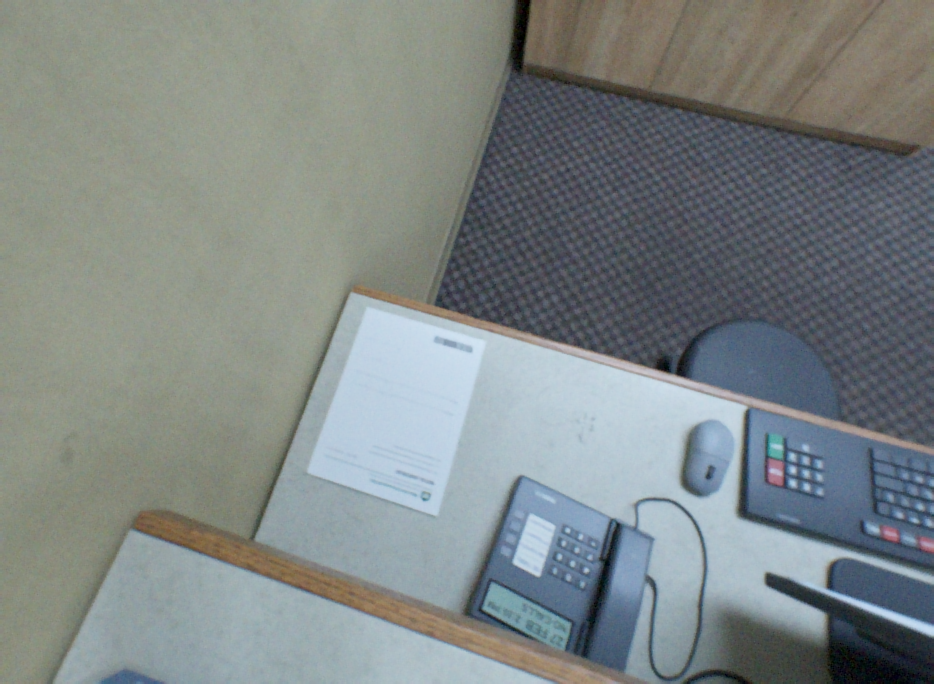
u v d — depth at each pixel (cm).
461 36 113.8
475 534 68.9
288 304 63.3
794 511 67.7
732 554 67.8
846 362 155.2
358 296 81.4
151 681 38.0
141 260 37.5
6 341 29.3
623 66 177.9
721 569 67.2
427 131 106.4
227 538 42.6
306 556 68.2
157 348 41.6
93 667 39.2
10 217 27.8
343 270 79.2
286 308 63.0
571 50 178.3
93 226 32.8
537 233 171.9
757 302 162.4
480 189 178.3
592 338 158.7
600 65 180.3
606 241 170.6
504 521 66.6
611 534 65.3
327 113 60.3
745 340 99.2
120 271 35.9
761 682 62.8
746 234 171.0
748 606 65.7
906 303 161.7
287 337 65.5
